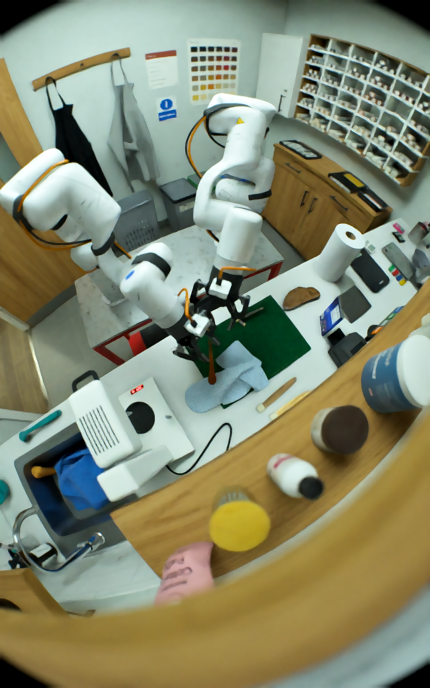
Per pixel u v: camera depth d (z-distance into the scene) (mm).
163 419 679
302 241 1842
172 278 859
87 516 719
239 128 347
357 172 1177
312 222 1596
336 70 536
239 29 462
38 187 250
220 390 720
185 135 1302
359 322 830
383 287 892
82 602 233
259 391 744
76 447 787
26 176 257
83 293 840
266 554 277
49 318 1814
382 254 961
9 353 1698
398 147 708
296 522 298
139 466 374
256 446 341
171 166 1530
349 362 385
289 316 829
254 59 757
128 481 313
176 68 710
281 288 865
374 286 869
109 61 480
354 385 371
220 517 225
